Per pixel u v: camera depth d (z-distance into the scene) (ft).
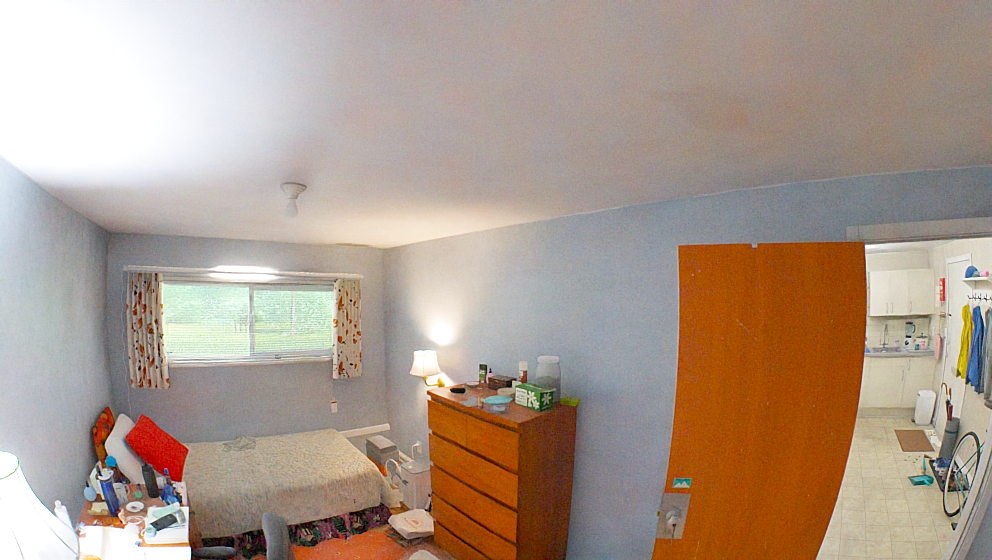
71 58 1.101
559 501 6.235
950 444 4.813
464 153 3.872
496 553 5.782
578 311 6.828
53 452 2.584
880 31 1.055
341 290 11.161
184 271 8.102
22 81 0.955
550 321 7.308
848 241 3.304
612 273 6.327
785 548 3.210
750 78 1.998
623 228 6.187
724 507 3.702
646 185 4.896
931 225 2.464
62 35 0.883
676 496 3.982
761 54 1.704
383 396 12.384
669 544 3.925
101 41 1.129
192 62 1.691
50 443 2.568
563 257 7.134
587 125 3.111
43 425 2.492
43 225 2.986
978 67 0.699
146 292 7.312
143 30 1.229
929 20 0.730
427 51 2.037
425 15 1.692
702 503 3.832
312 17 1.582
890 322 11.094
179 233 7.966
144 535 2.834
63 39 0.915
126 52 1.334
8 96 0.963
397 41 1.910
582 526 6.333
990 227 1.677
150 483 3.891
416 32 1.838
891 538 3.668
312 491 7.162
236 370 9.184
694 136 3.124
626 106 2.696
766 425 3.619
